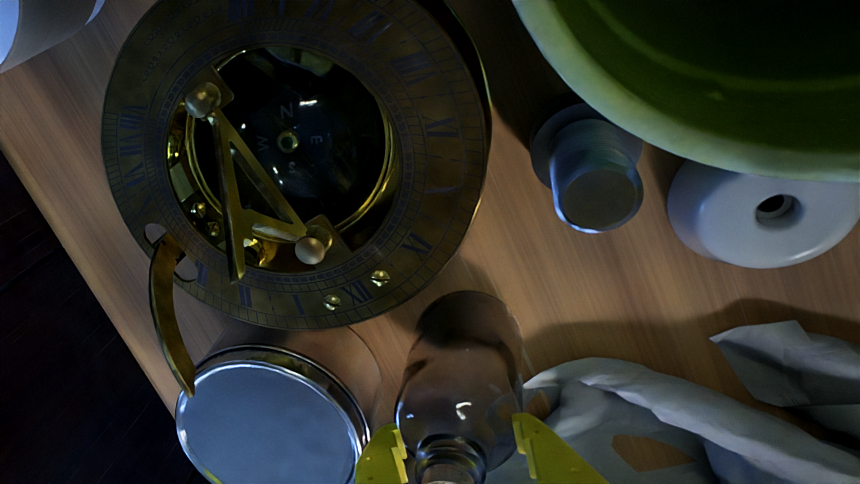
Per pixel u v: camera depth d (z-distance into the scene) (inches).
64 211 12.54
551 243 9.54
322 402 10.05
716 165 4.65
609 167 6.53
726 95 5.07
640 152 7.89
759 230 7.92
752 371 9.35
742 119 4.79
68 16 8.97
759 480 9.23
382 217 9.35
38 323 25.60
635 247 9.15
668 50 5.42
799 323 8.85
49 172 12.23
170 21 7.94
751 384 9.43
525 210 9.45
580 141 7.30
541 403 10.80
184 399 11.03
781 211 8.05
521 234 9.63
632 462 10.71
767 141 4.55
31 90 11.52
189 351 13.07
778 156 4.49
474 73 8.04
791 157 4.47
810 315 8.75
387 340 11.30
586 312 9.82
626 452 10.66
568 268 9.62
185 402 11.10
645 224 8.96
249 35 7.72
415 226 8.25
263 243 10.26
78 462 25.16
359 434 10.09
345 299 9.14
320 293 9.23
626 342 9.82
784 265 8.05
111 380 27.90
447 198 7.93
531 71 8.59
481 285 10.22
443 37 7.05
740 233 8.01
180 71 8.23
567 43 4.64
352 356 10.85
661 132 4.68
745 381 9.45
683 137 4.64
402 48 7.24
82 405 26.17
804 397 9.15
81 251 12.86
